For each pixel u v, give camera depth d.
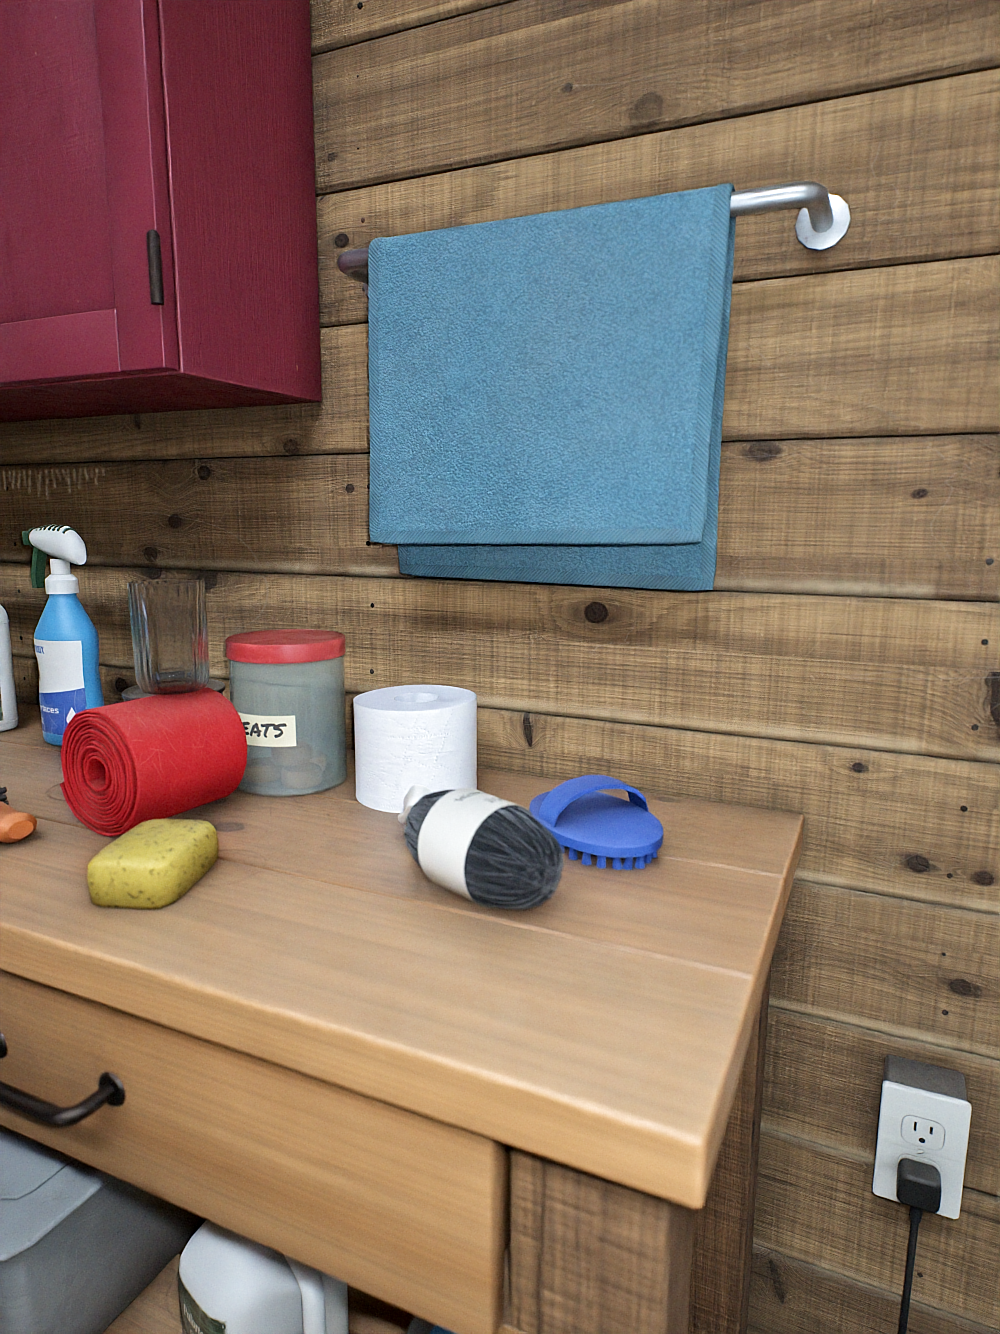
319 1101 0.488
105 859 0.588
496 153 0.816
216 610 1.059
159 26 0.707
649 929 0.563
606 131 0.770
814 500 0.745
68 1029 0.578
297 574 1.005
